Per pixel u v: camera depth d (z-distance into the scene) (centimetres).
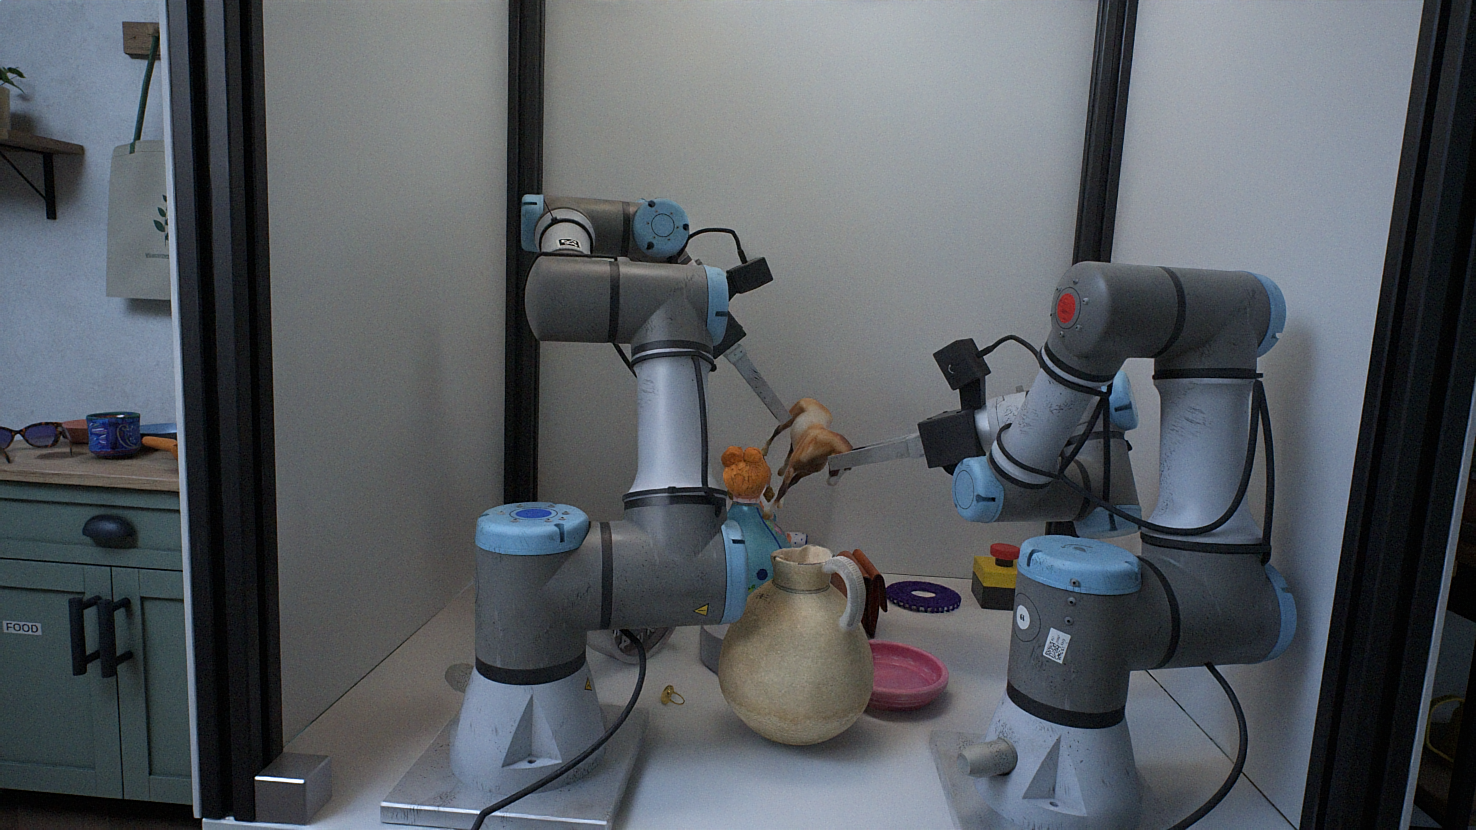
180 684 162.8
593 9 116.5
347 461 78.6
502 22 111.5
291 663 71.4
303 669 73.3
